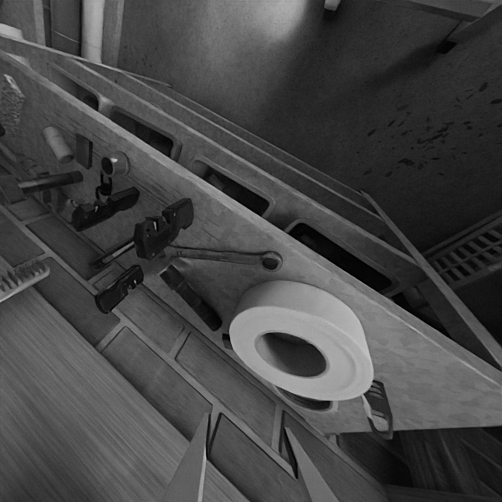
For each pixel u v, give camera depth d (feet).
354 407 0.973
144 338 1.262
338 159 2.665
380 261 1.314
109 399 0.914
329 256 1.453
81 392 0.896
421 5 1.531
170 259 1.185
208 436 0.552
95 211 0.880
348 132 2.501
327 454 1.162
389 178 2.496
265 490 0.958
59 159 1.149
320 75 2.407
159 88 3.151
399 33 1.998
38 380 0.874
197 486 0.419
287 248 0.793
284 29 2.391
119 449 0.816
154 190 1.013
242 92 2.881
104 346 1.151
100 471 0.759
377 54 2.123
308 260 0.772
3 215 1.516
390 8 1.961
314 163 2.817
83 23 2.942
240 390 1.241
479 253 1.668
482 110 1.951
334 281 0.756
